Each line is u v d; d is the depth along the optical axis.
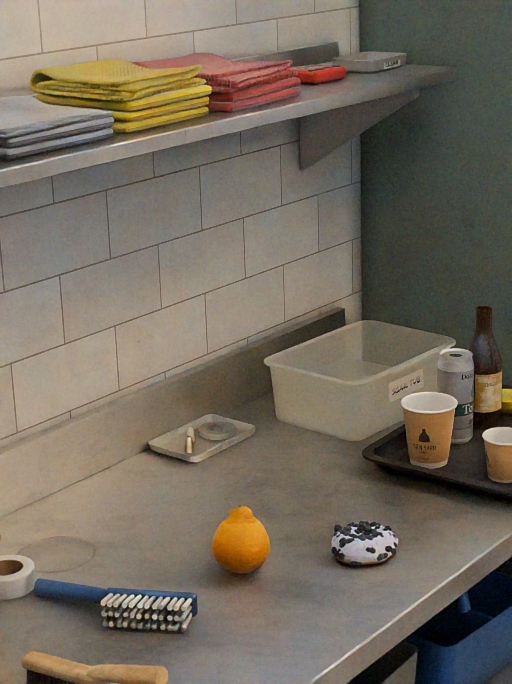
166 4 1.978
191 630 1.571
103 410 1.994
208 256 2.148
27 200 1.836
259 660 1.505
